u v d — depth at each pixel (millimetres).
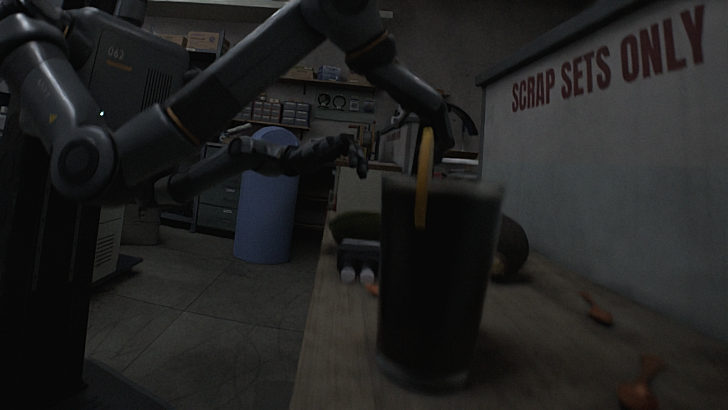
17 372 581
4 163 638
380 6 3972
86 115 413
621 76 432
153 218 2612
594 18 472
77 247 720
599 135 465
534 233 599
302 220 3580
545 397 187
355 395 185
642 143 384
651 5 386
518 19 3871
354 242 439
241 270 2366
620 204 406
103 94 595
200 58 3892
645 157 376
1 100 3589
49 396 633
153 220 2610
